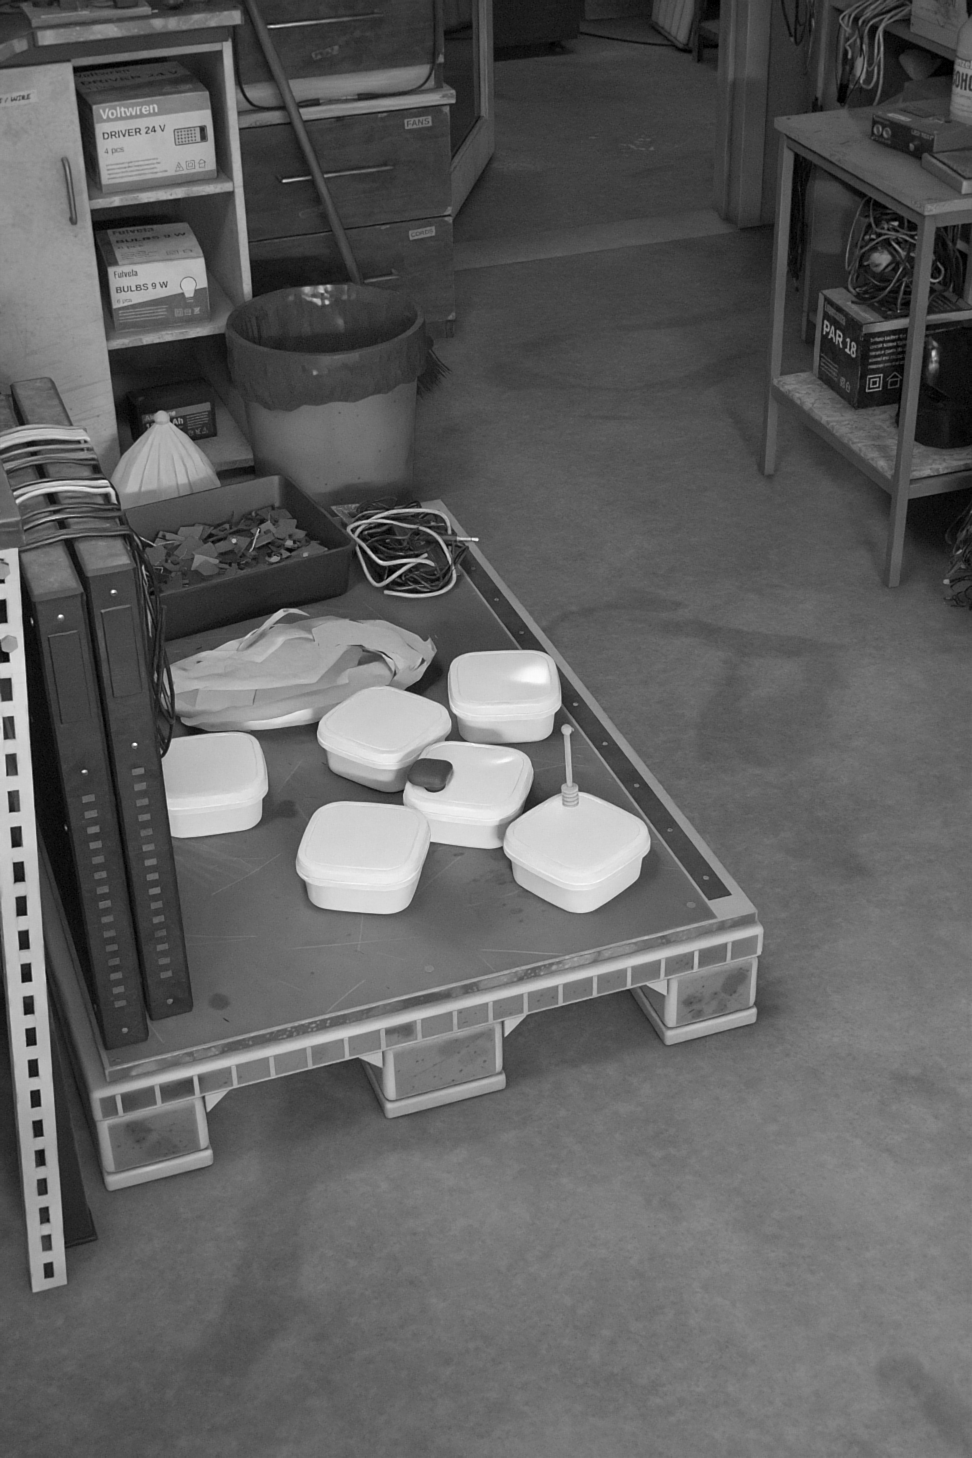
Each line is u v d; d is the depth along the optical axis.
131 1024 2.143
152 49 3.180
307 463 3.280
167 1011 2.189
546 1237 2.141
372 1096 2.329
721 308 4.419
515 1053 2.387
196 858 2.445
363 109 3.949
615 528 3.532
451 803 2.416
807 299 4.192
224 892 2.387
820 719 2.996
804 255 4.700
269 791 2.564
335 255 4.093
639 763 2.603
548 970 2.273
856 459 3.352
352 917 2.342
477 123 5.193
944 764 2.889
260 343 3.390
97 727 1.941
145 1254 2.129
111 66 3.687
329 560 2.946
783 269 3.487
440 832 2.446
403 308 3.358
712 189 5.127
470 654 2.710
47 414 2.201
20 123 3.179
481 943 2.297
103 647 1.932
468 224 4.926
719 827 2.768
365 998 2.220
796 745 2.938
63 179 3.248
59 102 3.183
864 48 3.701
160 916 2.119
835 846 2.726
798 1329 2.029
